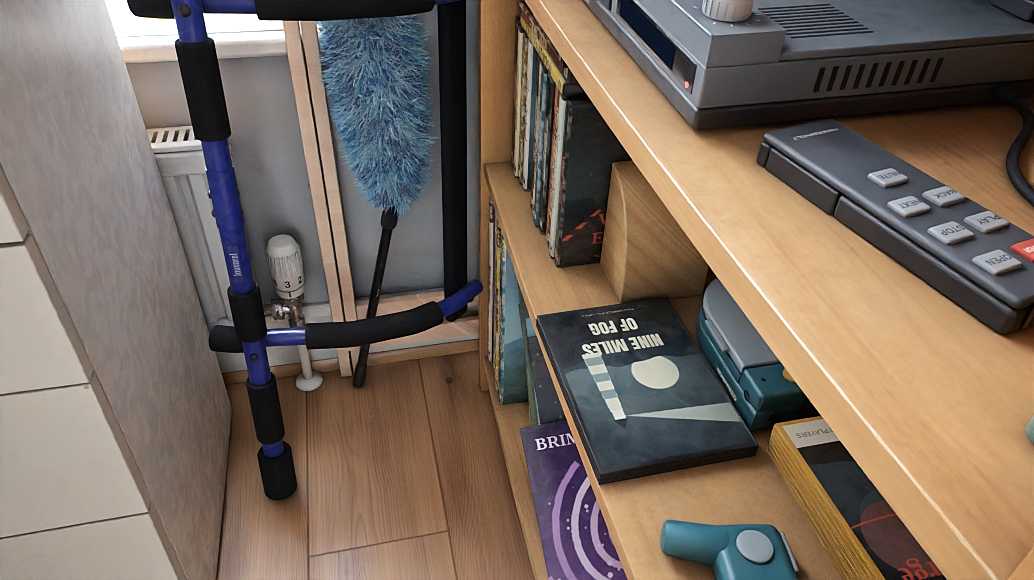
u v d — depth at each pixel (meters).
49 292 0.570
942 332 0.300
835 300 0.314
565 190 0.748
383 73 0.873
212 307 1.087
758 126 0.435
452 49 0.884
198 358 1.005
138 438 0.728
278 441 1.019
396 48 0.864
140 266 0.799
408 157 0.955
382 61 0.849
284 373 1.261
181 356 0.920
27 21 0.591
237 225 0.847
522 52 0.848
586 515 0.857
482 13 0.858
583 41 0.530
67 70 0.661
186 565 0.842
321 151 0.999
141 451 0.733
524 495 0.996
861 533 0.521
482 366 1.211
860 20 0.441
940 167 0.402
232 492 1.083
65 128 0.639
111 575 0.784
